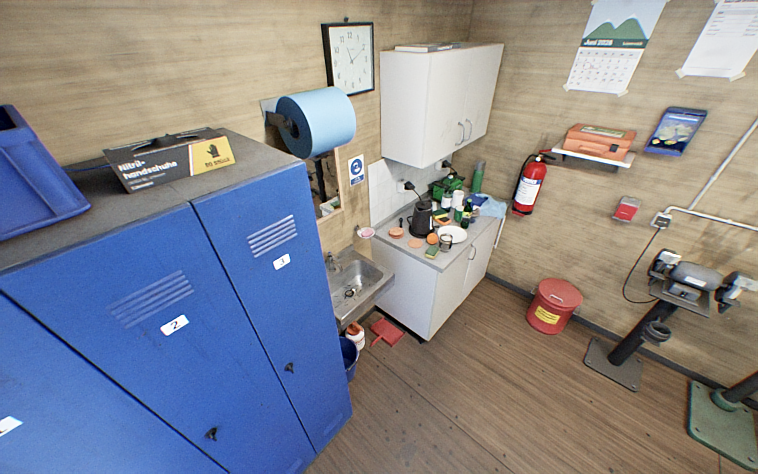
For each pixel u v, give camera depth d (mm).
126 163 617
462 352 2258
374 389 2046
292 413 1263
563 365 2157
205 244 662
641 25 1434
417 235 1955
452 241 1914
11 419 522
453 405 1951
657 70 1472
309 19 1127
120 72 799
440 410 1928
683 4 1322
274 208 763
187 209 602
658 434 1792
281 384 1140
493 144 2215
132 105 845
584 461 1692
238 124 1087
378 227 2068
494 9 1805
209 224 650
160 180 673
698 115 1448
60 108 744
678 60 1410
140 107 860
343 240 1852
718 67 1339
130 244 551
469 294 2728
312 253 944
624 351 2022
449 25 1779
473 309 2587
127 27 775
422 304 2037
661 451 1723
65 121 760
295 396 1224
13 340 481
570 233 2148
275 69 1107
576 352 2238
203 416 873
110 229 536
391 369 2160
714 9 1273
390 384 2072
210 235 662
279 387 1110
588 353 2208
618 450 1731
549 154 1989
